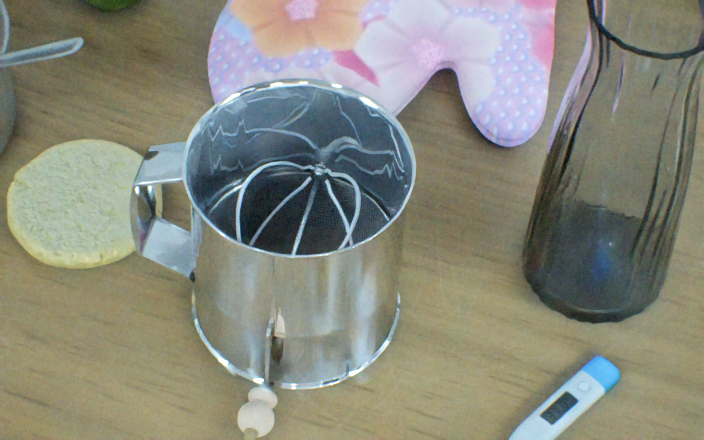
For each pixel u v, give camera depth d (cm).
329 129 90.4
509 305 94.1
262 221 93.8
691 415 90.1
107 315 92.7
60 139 100.3
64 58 104.4
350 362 90.0
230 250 82.9
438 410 89.8
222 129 88.2
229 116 87.9
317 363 88.8
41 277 94.1
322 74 100.9
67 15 106.7
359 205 87.3
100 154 98.5
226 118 87.9
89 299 93.3
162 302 93.4
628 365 91.9
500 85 101.5
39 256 94.4
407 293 94.4
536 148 101.2
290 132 90.9
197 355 91.4
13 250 95.2
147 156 87.8
